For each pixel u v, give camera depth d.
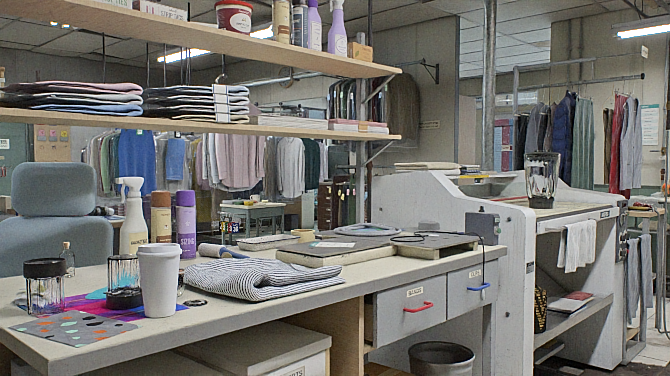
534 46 7.062
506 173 3.493
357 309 1.522
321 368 1.457
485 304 2.018
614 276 3.075
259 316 1.208
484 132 3.439
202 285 1.325
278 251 1.769
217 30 1.696
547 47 7.113
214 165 4.477
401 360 2.615
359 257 1.749
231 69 8.308
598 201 3.112
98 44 6.924
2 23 5.950
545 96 8.795
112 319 1.103
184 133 9.187
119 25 1.597
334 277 1.445
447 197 2.403
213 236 9.004
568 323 2.555
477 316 2.322
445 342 2.294
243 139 4.610
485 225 2.127
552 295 3.121
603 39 5.526
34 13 1.475
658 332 3.893
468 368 2.084
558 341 3.302
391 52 6.179
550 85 3.703
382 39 6.262
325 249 1.718
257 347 1.386
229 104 1.734
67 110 1.371
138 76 8.551
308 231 2.256
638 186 3.472
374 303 1.539
